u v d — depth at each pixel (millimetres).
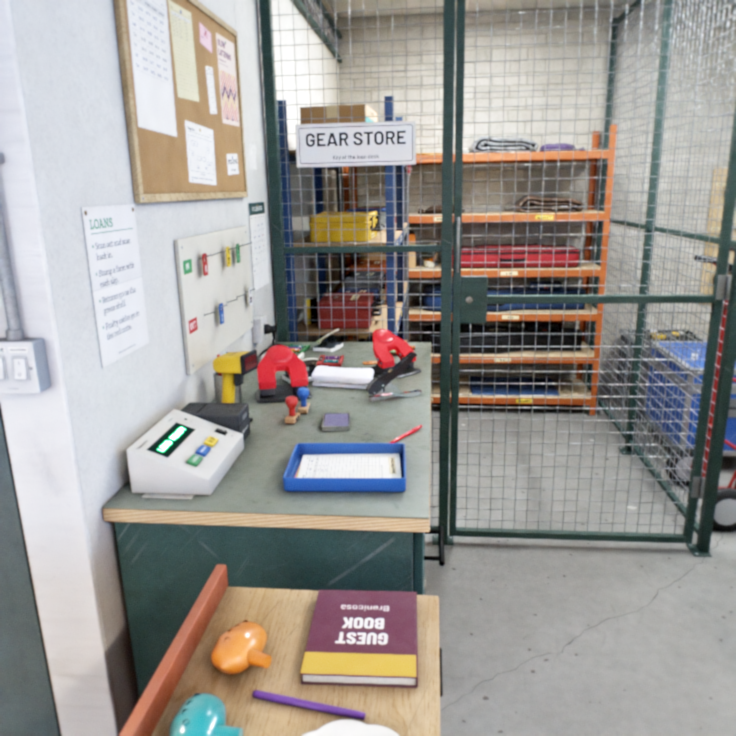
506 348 4263
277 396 1825
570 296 2423
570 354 4206
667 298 2389
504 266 4099
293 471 1346
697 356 3394
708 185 4216
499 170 4324
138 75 1340
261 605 984
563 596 2386
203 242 1728
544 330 4244
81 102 1144
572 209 4003
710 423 3081
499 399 4277
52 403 1103
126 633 1329
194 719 715
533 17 4060
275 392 1862
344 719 768
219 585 989
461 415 4301
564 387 4449
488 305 4141
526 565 2587
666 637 2155
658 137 3197
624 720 1824
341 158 2371
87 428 1174
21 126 983
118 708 1294
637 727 1799
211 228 1827
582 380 4646
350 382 1943
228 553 1226
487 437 3915
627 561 2597
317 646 868
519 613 2297
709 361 2434
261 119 2350
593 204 4300
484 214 3974
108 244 1240
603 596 2380
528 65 4136
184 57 1587
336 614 933
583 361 4153
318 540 1198
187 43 1605
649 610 2295
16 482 1153
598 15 4019
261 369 1830
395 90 4257
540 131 4233
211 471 1277
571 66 4112
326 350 2346
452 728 1813
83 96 1150
